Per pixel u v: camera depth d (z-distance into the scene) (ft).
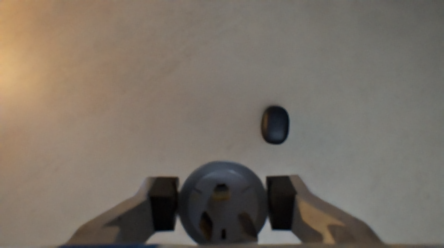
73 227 1.250
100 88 1.388
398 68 1.438
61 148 1.323
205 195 0.313
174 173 1.307
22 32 1.444
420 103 1.400
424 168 1.331
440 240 1.265
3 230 1.243
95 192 1.283
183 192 0.317
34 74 1.398
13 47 1.426
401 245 0.174
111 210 0.252
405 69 1.437
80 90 1.384
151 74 1.408
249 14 1.489
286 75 1.419
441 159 1.342
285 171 1.318
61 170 1.301
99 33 1.451
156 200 0.284
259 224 0.313
